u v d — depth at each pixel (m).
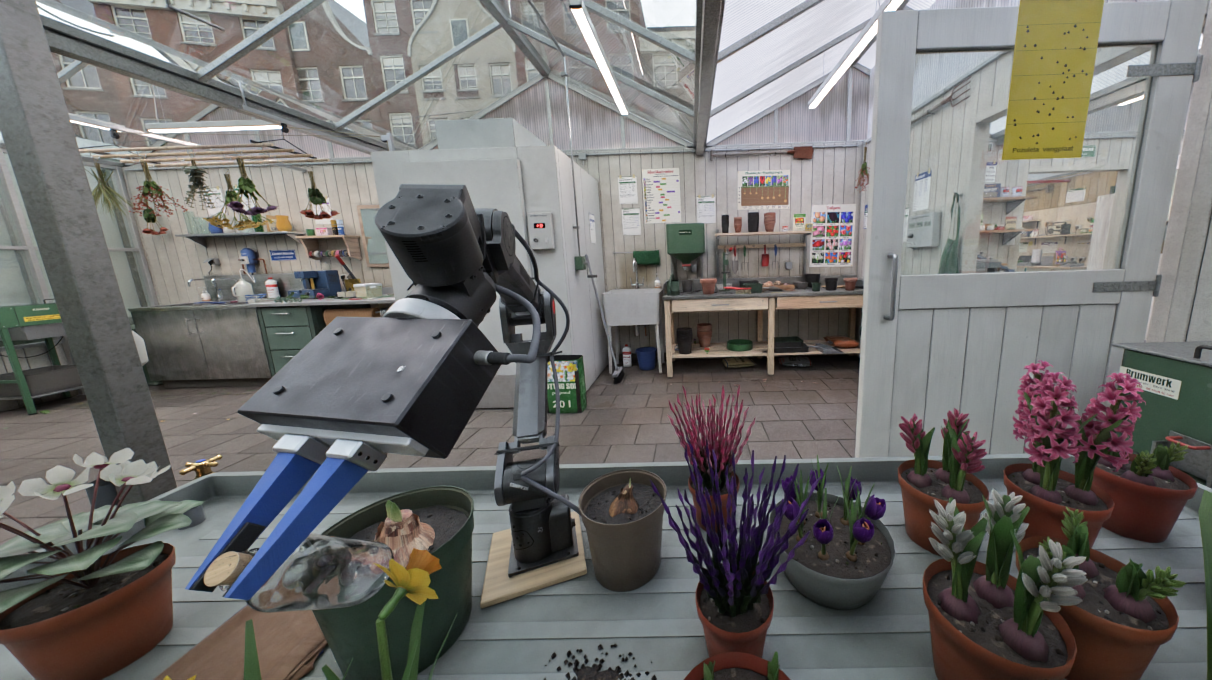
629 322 3.781
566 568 0.544
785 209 4.112
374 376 0.246
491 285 0.342
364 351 0.264
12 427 2.987
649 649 0.437
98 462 0.449
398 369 0.247
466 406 0.271
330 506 0.221
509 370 3.011
